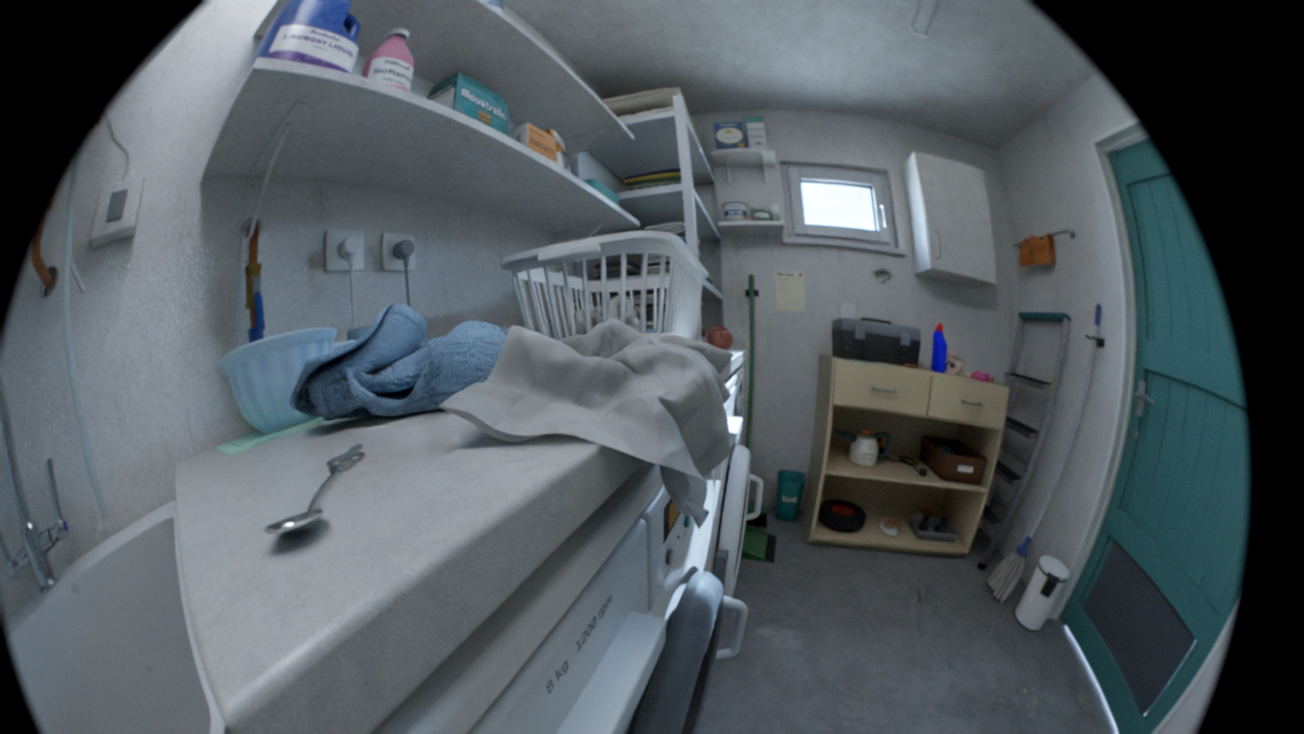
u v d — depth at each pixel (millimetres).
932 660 838
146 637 139
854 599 1211
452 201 647
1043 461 927
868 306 1420
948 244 956
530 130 576
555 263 600
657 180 1009
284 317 392
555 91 593
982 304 1109
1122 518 401
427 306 678
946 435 1445
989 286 1048
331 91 163
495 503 103
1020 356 1061
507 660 121
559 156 740
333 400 239
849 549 1529
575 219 928
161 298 175
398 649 66
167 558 192
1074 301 544
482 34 317
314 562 73
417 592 72
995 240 916
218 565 65
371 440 198
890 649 941
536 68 480
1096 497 543
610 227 1035
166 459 236
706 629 375
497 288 871
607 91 1102
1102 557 500
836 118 1029
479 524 93
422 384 251
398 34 203
